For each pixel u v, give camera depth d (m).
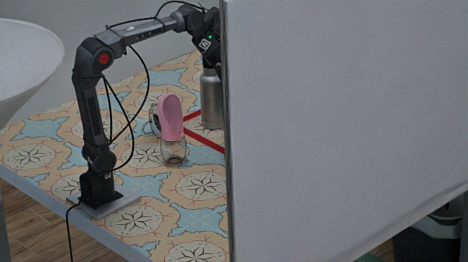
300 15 2.326
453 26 2.733
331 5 2.385
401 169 2.784
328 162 2.564
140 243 2.787
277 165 2.439
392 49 2.590
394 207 2.820
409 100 2.708
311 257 2.643
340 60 2.469
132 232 2.832
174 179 3.055
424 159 2.842
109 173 2.907
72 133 3.306
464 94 2.871
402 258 4.017
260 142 2.373
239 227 2.419
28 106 3.390
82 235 4.473
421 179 2.864
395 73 2.630
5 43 1.762
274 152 2.417
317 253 2.654
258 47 2.269
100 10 3.459
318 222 2.615
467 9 2.750
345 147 2.590
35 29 1.746
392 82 2.634
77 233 4.487
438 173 2.912
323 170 2.561
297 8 2.312
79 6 3.398
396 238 3.994
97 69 2.750
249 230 2.447
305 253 2.620
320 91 2.457
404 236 3.954
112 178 2.927
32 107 3.402
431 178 2.896
